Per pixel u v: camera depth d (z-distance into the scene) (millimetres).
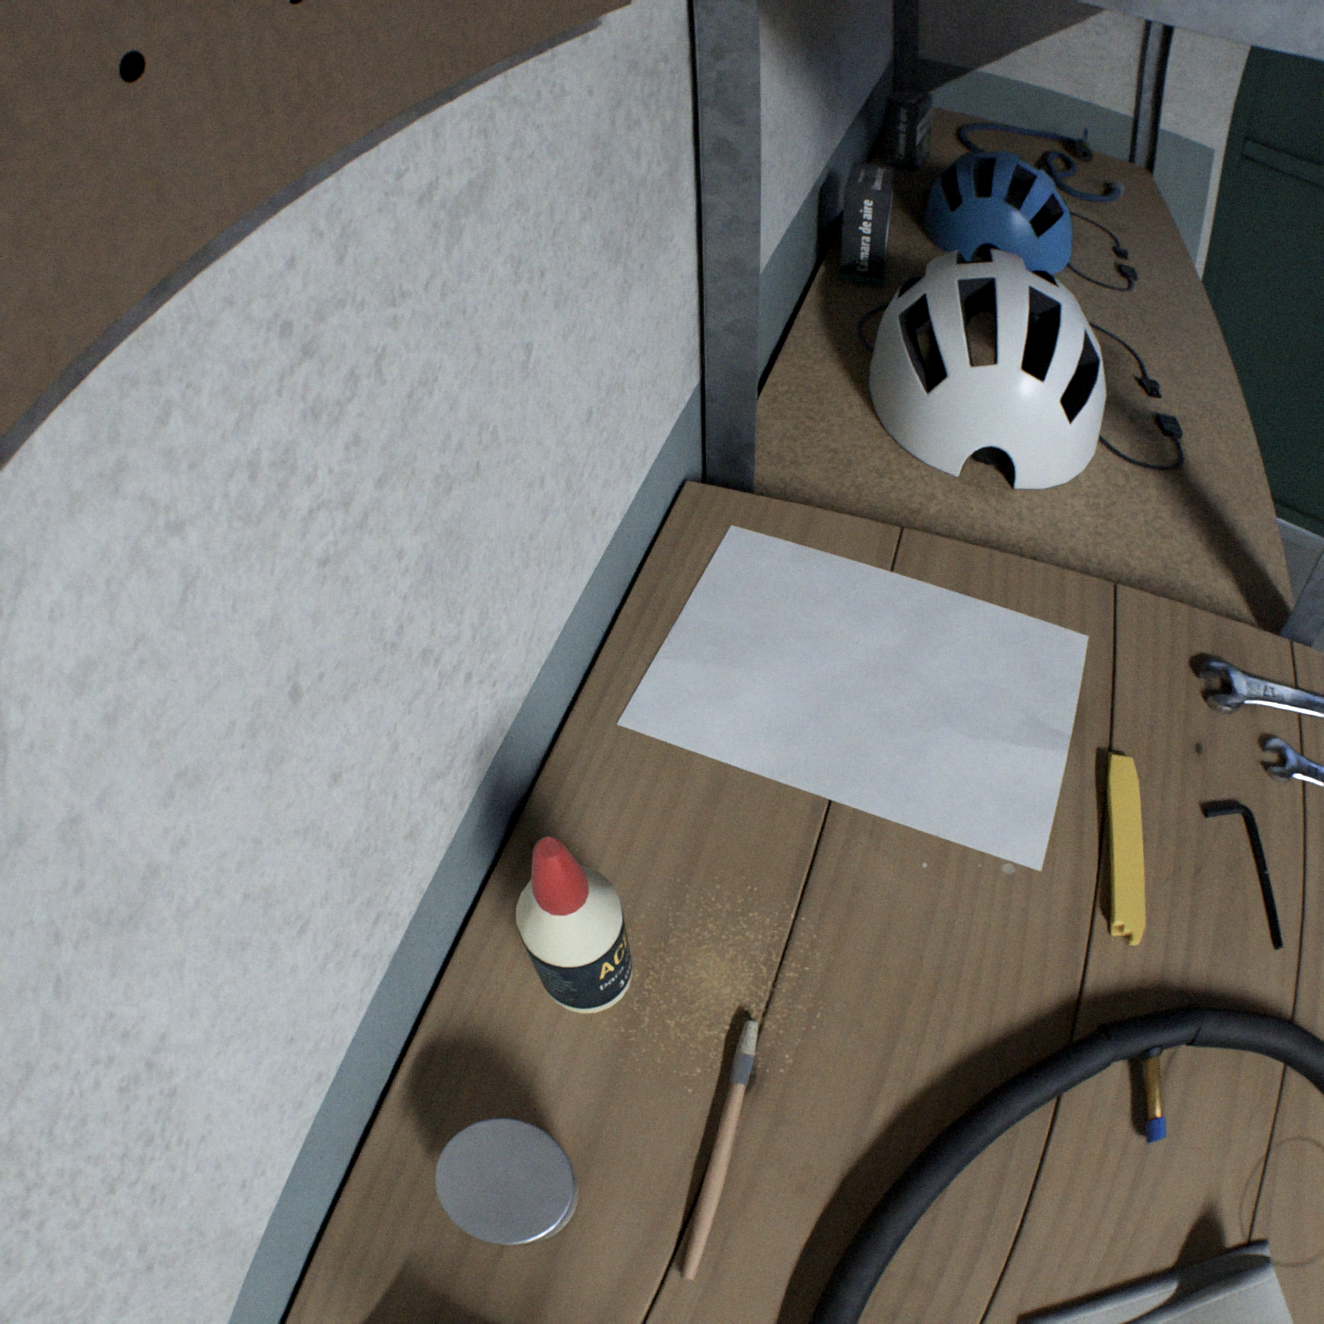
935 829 451
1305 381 1526
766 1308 315
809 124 742
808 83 699
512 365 348
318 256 219
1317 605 518
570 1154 366
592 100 336
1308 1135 309
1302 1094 325
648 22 357
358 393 259
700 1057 391
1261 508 659
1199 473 686
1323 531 1771
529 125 298
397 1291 323
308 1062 320
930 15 1173
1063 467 661
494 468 359
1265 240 1326
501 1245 340
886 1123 365
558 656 484
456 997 414
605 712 508
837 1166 355
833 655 522
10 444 142
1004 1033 384
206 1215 254
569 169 340
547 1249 338
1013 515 657
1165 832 437
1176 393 760
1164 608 531
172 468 194
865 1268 306
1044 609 535
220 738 238
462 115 256
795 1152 361
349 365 250
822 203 888
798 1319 310
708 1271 329
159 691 209
